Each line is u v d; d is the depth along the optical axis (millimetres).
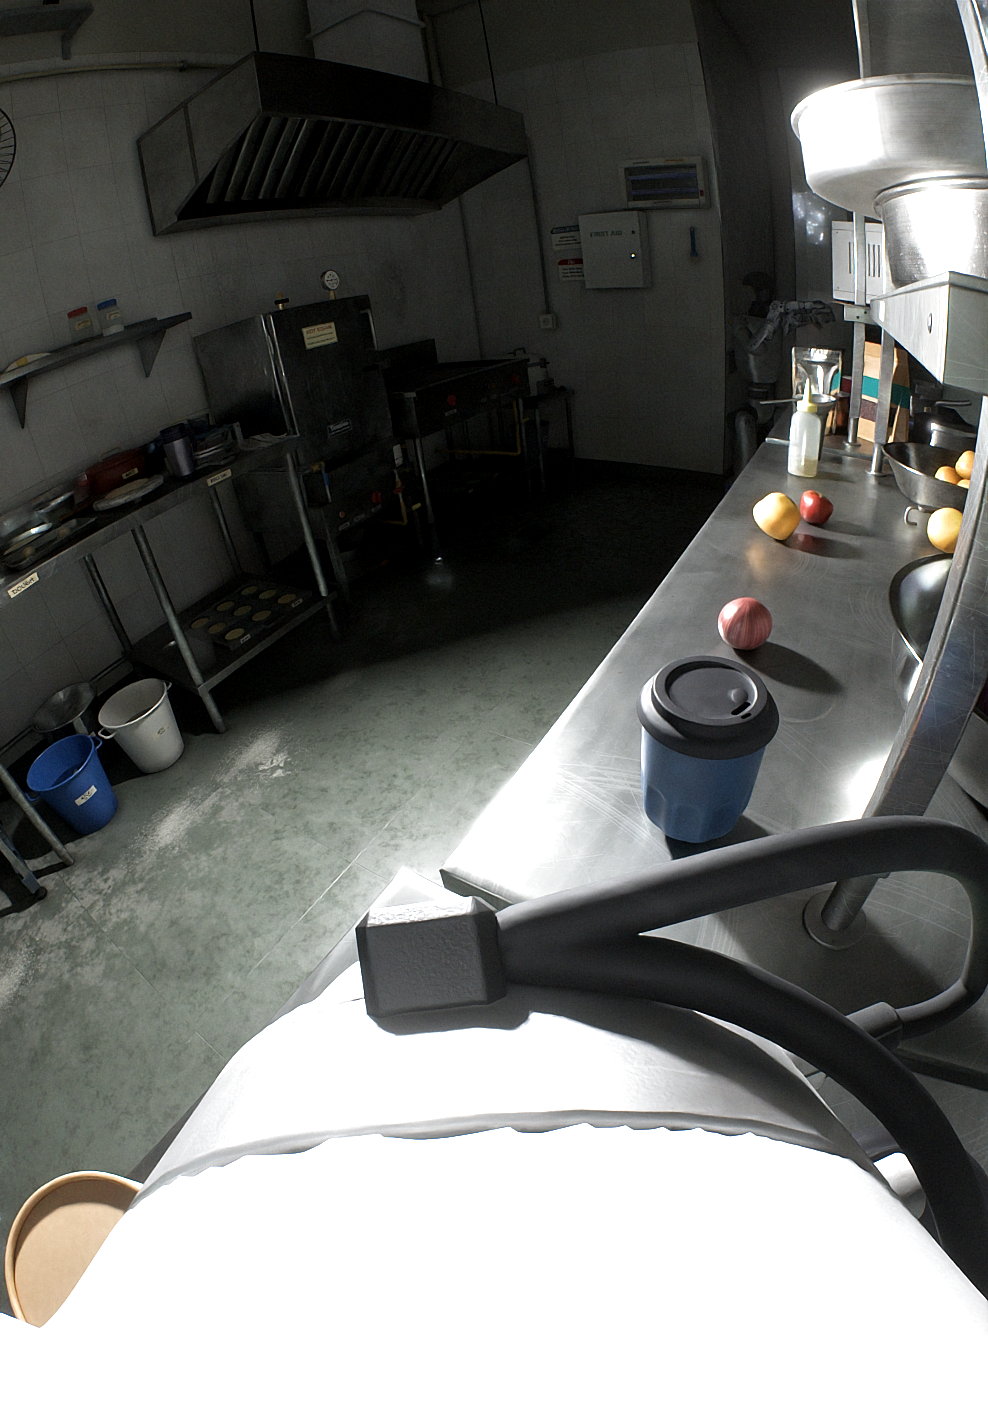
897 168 188
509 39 2041
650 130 2162
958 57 197
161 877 1546
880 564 729
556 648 2193
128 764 1977
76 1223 139
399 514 2932
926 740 234
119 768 1965
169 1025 1178
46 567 1321
